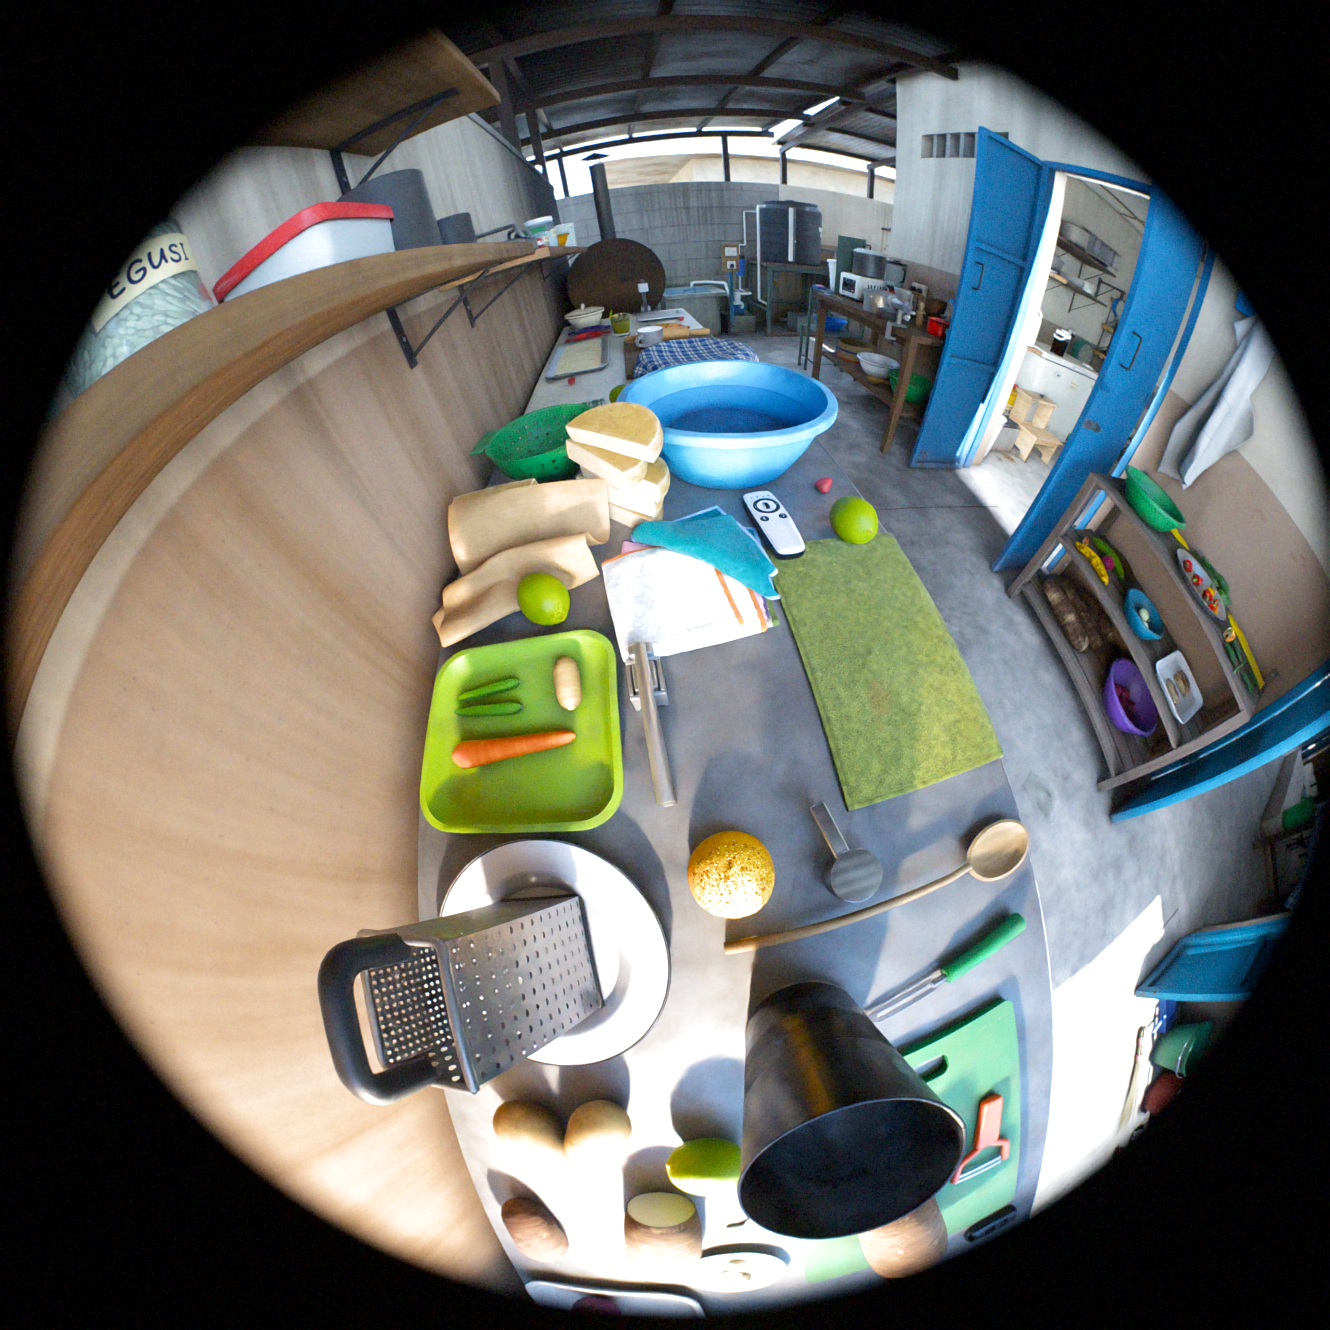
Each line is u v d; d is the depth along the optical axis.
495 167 0.509
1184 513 0.575
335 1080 0.096
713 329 3.485
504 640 0.448
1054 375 1.636
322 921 0.183
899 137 0.722
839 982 0.234
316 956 0.159
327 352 0.232
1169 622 0.749
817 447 0.614
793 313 3.423
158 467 0.070
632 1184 0.123
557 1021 0.173
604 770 0.352
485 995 0.132
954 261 1.167
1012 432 1.919
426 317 0.412
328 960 0.081
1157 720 0.825
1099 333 1.478
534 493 0.463
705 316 3.298
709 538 0.452
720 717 0.375
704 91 0.859
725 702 0.383
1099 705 0.970
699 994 0.243
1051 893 0.763
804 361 2.757
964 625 1.349
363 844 0.265
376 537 0.358
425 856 0.316
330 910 0.196
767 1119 0.083
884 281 1.638
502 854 0.302
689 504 0.546
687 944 0.268
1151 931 0.490
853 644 0.398
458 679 0.417
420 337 0.408
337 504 0.291
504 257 0.257
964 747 0.323
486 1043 0.112
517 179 0.711
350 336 0.259
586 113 1.062
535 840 0.307
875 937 0.250
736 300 3.221
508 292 0.783
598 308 1.385
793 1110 0.081
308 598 0.253
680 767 0.353
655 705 0.343
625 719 0.383
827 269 2.748
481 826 0.313
